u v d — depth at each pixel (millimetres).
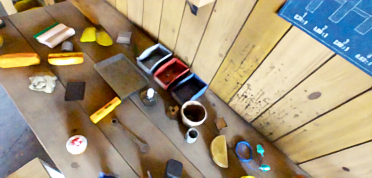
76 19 1115
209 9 764
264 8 618
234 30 736
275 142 897
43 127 721
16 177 722
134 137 770
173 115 834
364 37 482
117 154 722
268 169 801
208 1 611
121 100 835
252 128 931
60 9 1136
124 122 804
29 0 1758
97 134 750
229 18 724
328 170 773
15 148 1384
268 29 644
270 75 730
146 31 1160
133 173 696
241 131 907
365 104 561
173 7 897
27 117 730
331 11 500
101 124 777
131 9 1148
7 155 1348
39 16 1063
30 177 732
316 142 743
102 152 715
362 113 579
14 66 828
